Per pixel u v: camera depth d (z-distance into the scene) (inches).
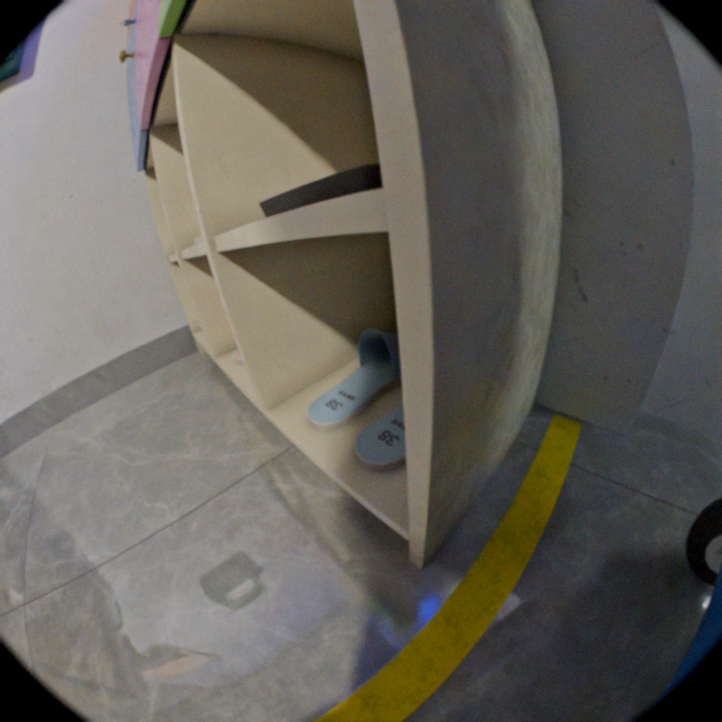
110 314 24.22
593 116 7.13
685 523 6.12
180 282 27.92
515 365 8.59
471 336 5.01
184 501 13.05
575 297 12.08
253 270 12.50
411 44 2.09
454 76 2.75
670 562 5.16
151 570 8.98
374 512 9.49
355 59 11.69
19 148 9.69
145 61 7.28
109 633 5.30
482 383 6.30
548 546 8.56
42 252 16.50
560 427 14.19
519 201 5.45
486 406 7.19
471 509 11.18
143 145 15.50
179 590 8.33
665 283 8.10
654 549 6.14
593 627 4.83
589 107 7.00
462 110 3.08
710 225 6.34
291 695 4.83
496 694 4.03
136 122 13.51
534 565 8.06
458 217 3.65
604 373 12.19
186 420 20.10
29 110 8.20
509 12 3.48
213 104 8.32
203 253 12.91
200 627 6.93
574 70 6.31
